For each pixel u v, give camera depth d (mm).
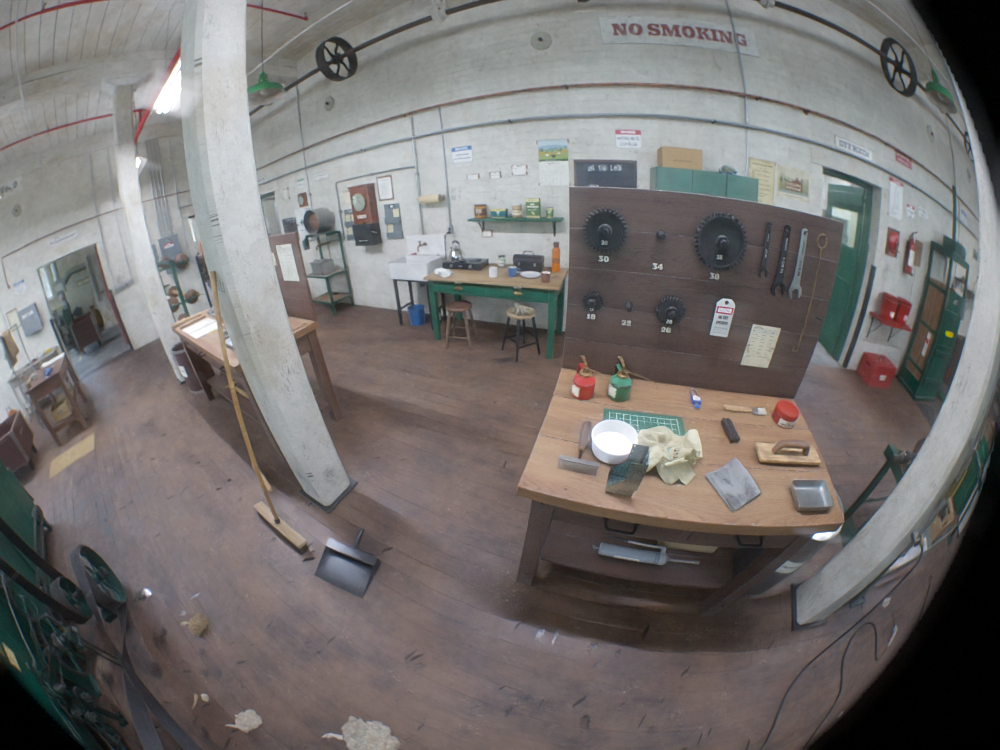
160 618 694
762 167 1711
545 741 390
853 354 1541
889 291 1046
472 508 1573
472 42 2530
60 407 1746
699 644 564
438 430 2208
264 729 358
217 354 1689
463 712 571
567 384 1167
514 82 2563
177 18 1438
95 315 5498
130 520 1218
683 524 556
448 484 1750
